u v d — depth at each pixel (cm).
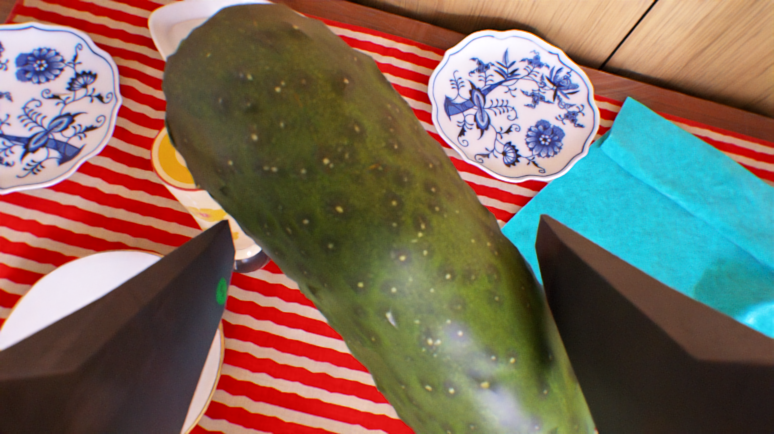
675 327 8.0
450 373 10.6
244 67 9.6
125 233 39.1
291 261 11.2
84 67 42.1
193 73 9.9
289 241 10.6
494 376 10.6
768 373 6.1
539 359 11.1
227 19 10.2
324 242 10.1
